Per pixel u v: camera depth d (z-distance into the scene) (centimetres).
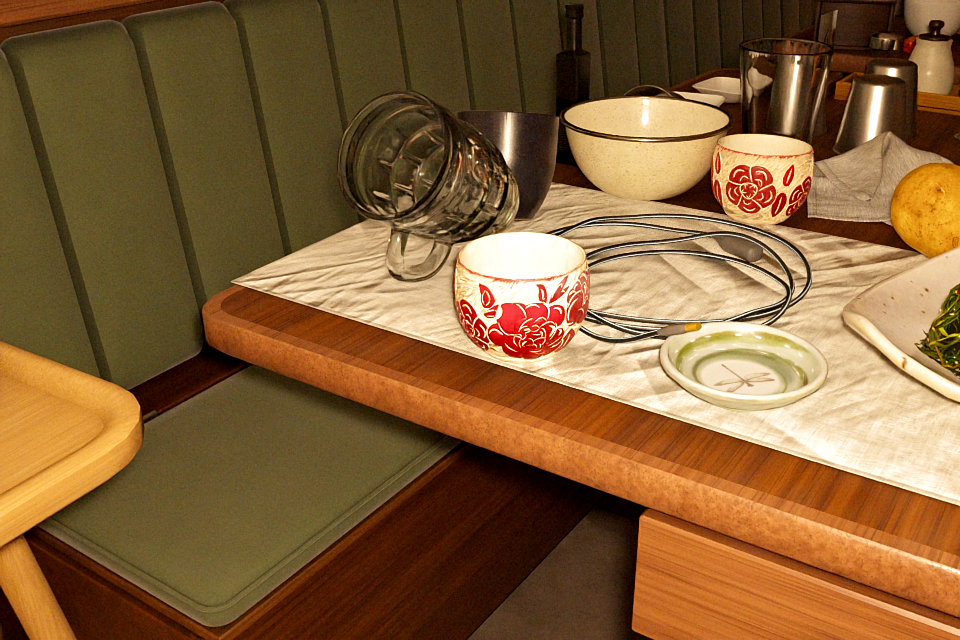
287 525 93.3
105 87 103.8
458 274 60.6
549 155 80.7
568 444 54.1
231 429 109.0
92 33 102.6
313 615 100.0
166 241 112.3
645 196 88.5
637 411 56.7
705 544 51.0
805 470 51.0
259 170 122.6
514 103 166.8
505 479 128.2
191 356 118.9
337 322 68.0
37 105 98.0
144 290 110.5
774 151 86.6
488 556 129.4
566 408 57.2
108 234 105.8
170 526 93.3
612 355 62.7
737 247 76.2
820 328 65.6
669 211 86.9
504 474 127.6
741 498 49.1
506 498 129.7
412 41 143.8
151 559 89.5
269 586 89.1
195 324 117.6
